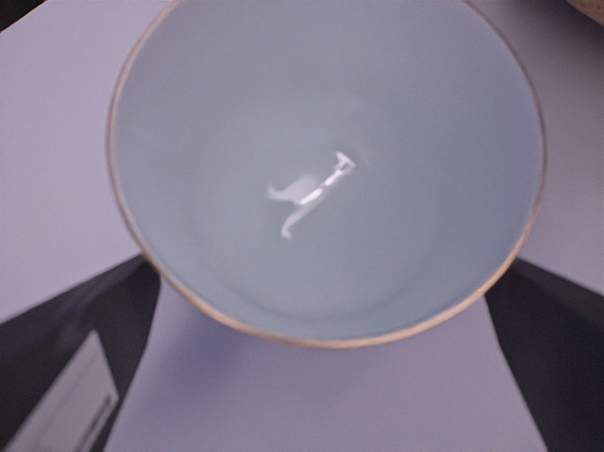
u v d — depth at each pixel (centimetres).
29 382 6.9
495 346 19.2
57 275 20.8
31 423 6.9
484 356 19.2
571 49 22.8
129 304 9.5
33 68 23.9
